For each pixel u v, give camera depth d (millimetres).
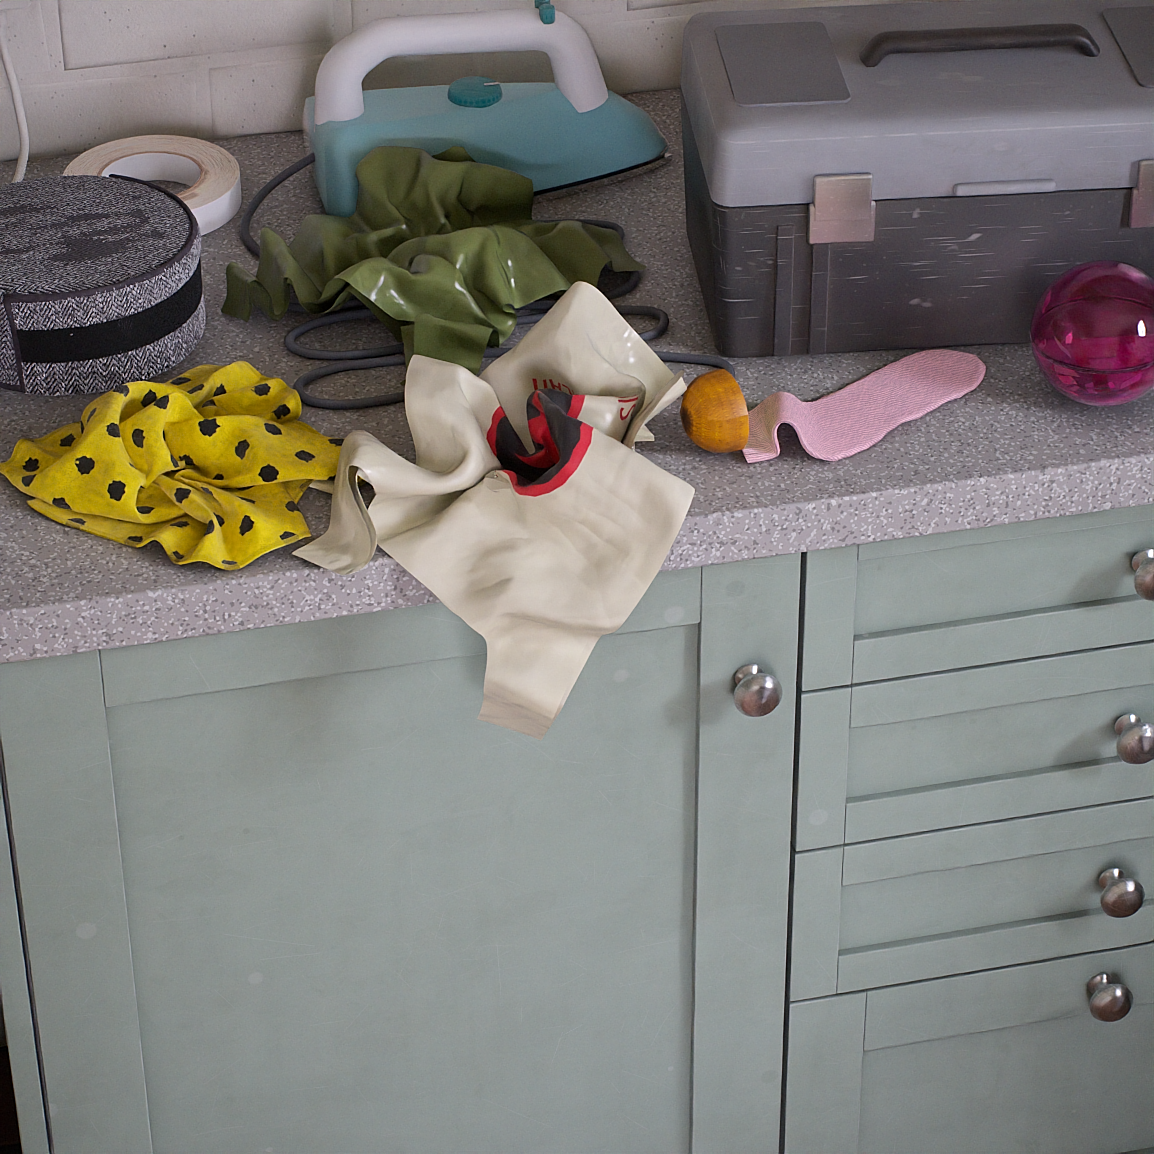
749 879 2398
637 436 2186
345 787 2277
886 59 2320
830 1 2690
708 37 2352
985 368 2316
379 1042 2412
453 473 2121
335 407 2275
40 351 2272
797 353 2332
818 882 2416
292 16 2585
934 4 2396
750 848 2383
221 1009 2360
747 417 2198
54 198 2366
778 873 2402
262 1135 2434
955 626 2316
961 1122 2599
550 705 2133
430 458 2159
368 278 2317
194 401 2246
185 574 2112
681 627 2270
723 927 2418
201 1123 2414
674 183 2553
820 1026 2495
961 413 2269
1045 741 2403
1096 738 2413
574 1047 2459
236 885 2302
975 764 2400
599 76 2516
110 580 2107
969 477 2202
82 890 2262
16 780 2200
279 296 2374
